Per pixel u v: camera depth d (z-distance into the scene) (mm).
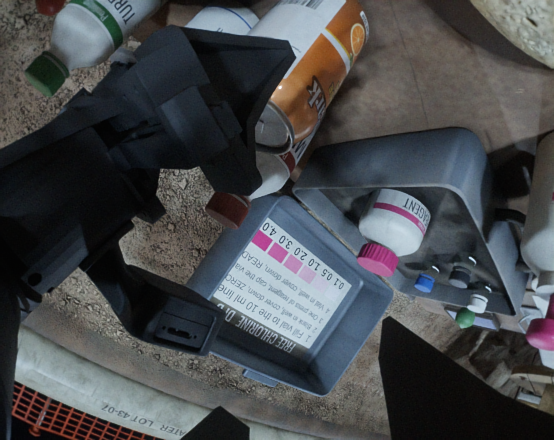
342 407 1553
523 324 528
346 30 181
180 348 150
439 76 220
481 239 306
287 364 528
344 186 310
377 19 204
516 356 2511
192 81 91
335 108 316
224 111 80
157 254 996
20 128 690
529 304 438
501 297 388
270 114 170
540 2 95
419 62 219
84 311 871
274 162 279
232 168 110
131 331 138
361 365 1528
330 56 174
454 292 445
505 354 2327
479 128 240
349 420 1580
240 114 128
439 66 212
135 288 142
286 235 479
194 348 159
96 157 111
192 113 74
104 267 142
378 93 269
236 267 450
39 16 628
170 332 149
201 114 75
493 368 2373
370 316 525
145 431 1269
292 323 515
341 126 336
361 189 349
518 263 317
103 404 1136
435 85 229
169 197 1005
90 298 885
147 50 96
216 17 234
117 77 387
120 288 148
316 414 1425
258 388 1220
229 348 430
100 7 210
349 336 529
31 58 659
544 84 171
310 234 496
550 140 193
